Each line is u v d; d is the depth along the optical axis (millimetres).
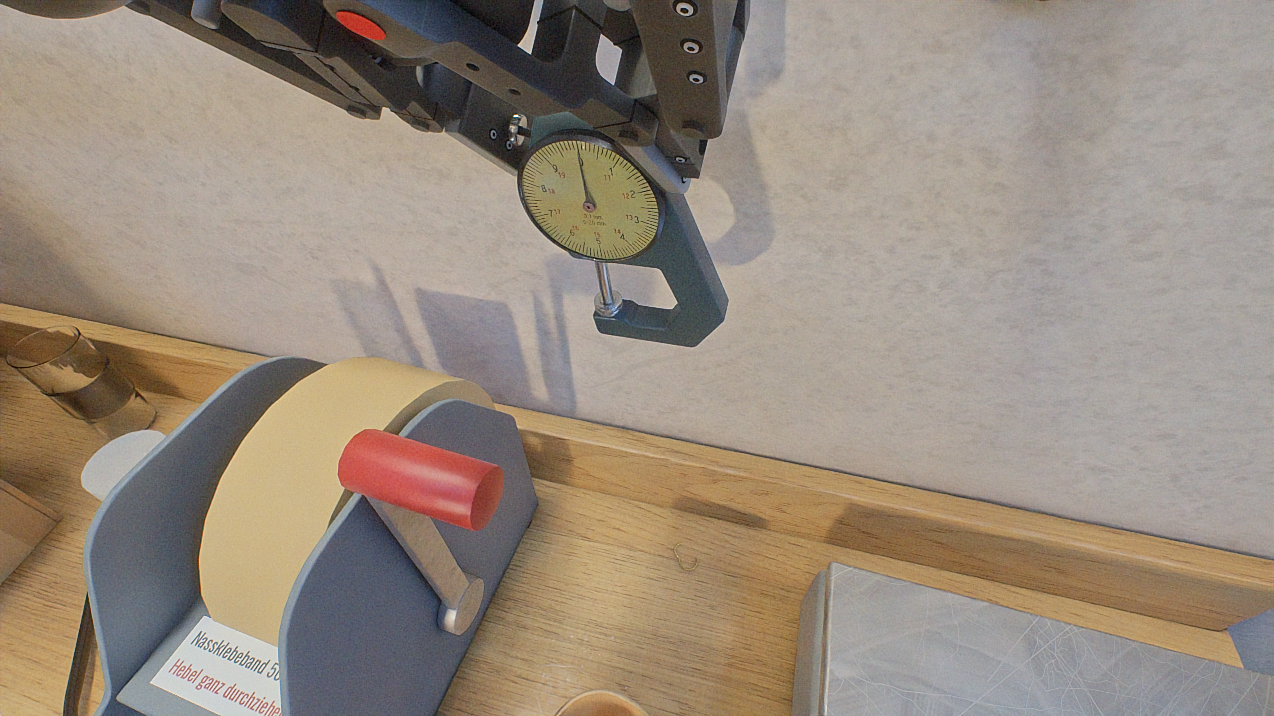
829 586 320
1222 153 193
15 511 404
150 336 471
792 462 385
